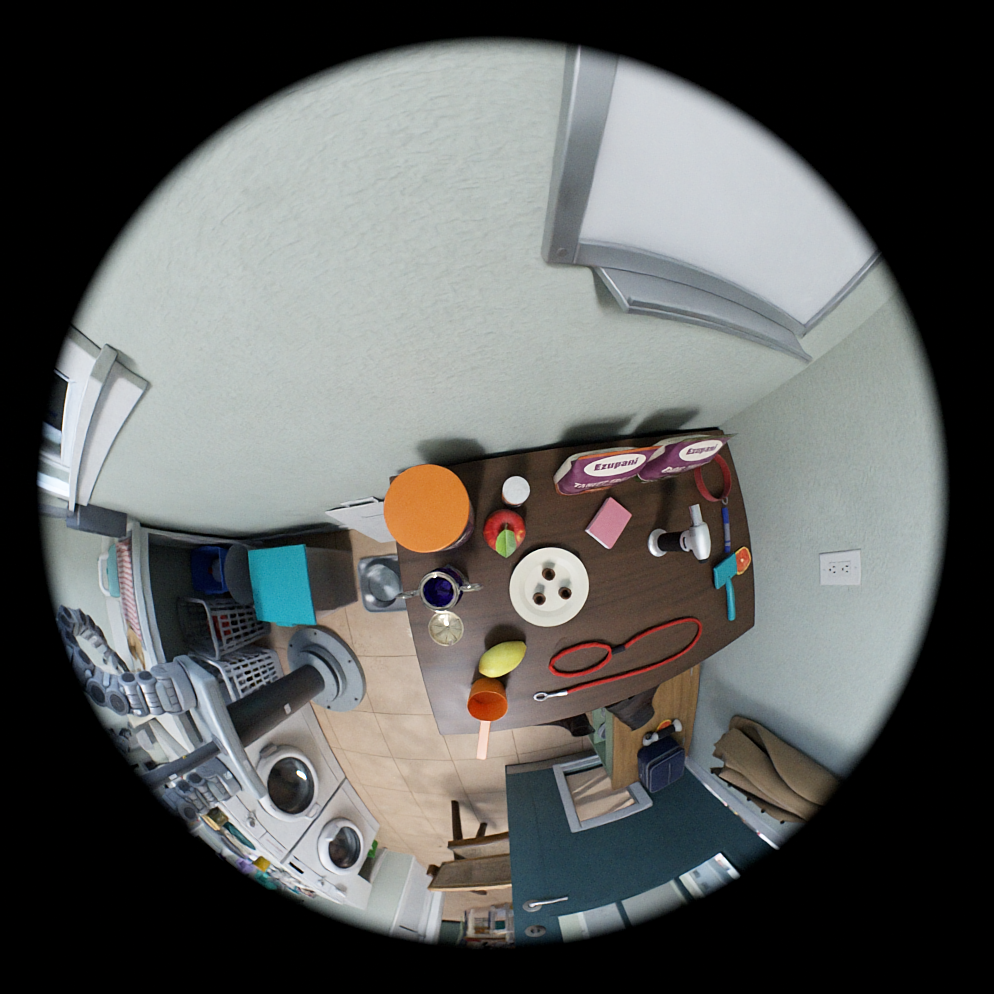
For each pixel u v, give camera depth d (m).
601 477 0.407
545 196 0.092
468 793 0.889
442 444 0.480
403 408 0.333
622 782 0.548
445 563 0.506
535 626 0.480
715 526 0.517
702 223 0.079
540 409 0.407
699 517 0.368
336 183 0.055
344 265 0.118
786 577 0.366
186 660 0.317
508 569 0.504
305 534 1.178
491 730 0.427
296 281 0.113
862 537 0.138
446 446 0.492
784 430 0.355
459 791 0.892
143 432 0.127
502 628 0.480
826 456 0.239
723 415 0.511
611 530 0.500
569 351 0.269
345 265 0.119
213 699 0.290
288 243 0.080
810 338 0.158
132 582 0.260
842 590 0.175
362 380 0.254
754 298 0.130
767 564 0.441
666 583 0.492
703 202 0.060
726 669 0.538
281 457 0.366
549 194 0.089
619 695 0.440
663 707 0.633
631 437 0.611
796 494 0.342
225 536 0.924
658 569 0.499
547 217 0.106
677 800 0.360
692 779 0.438
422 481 0.363
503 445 0.540
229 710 0.365
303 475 0.469
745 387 0.358
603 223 0.105
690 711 0.616
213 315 0.092
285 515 0.762
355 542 1.217
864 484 0.135
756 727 0.274
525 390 0.345
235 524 0.733
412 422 0.376
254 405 0.221
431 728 1.012
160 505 0.333
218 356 0.132
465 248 0.132
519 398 0.364
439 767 0.943
